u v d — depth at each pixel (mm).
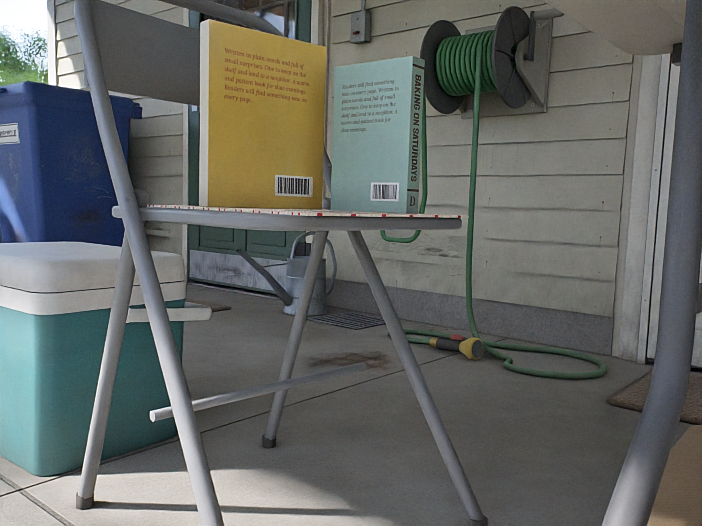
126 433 1158
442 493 1041
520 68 2008
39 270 1021
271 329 2314
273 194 900
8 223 3447
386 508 983
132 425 1167
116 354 883
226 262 3260
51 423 1050
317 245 1077
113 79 920
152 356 1184
